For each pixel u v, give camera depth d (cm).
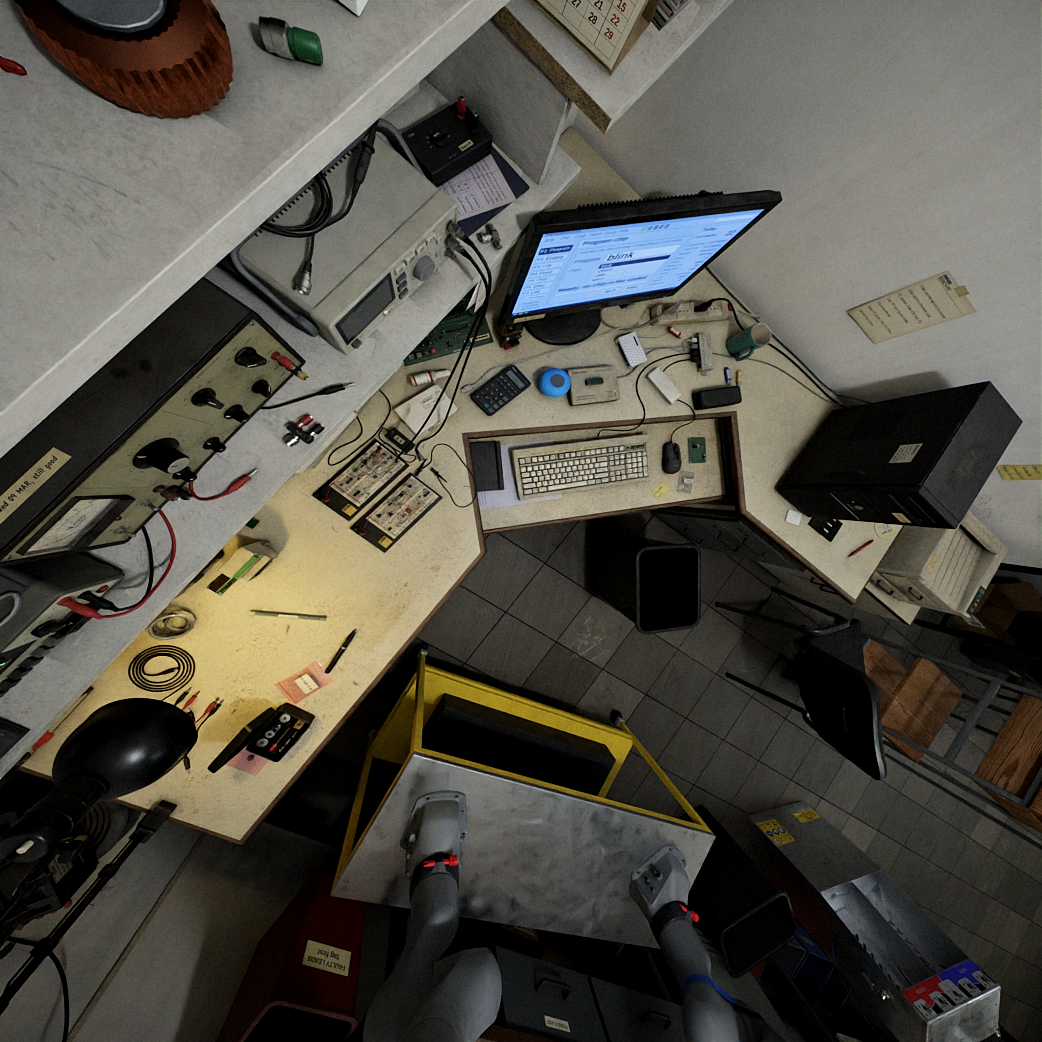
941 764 262.5
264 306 46.5
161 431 34.9
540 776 149.4
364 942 130.8
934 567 130.0
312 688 86.0
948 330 91.9
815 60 66.8
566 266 63.6
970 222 73.5
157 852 120.1
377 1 21.2
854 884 182.1
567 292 73.3
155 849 120.5
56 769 44.5
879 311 96.7
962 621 253.0
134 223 18.8
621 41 38.7
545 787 109.0
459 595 170.1
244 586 82.8
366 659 90.0
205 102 18.5
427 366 90.9
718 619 208.1
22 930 87.0
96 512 35.4
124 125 18.5
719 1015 83.8
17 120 17.5
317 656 87.2
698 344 109.3
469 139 48.6
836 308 102.5
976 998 145.7
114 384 31.1
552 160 55.2
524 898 107.4
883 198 77.7
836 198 82.0
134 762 46.3
